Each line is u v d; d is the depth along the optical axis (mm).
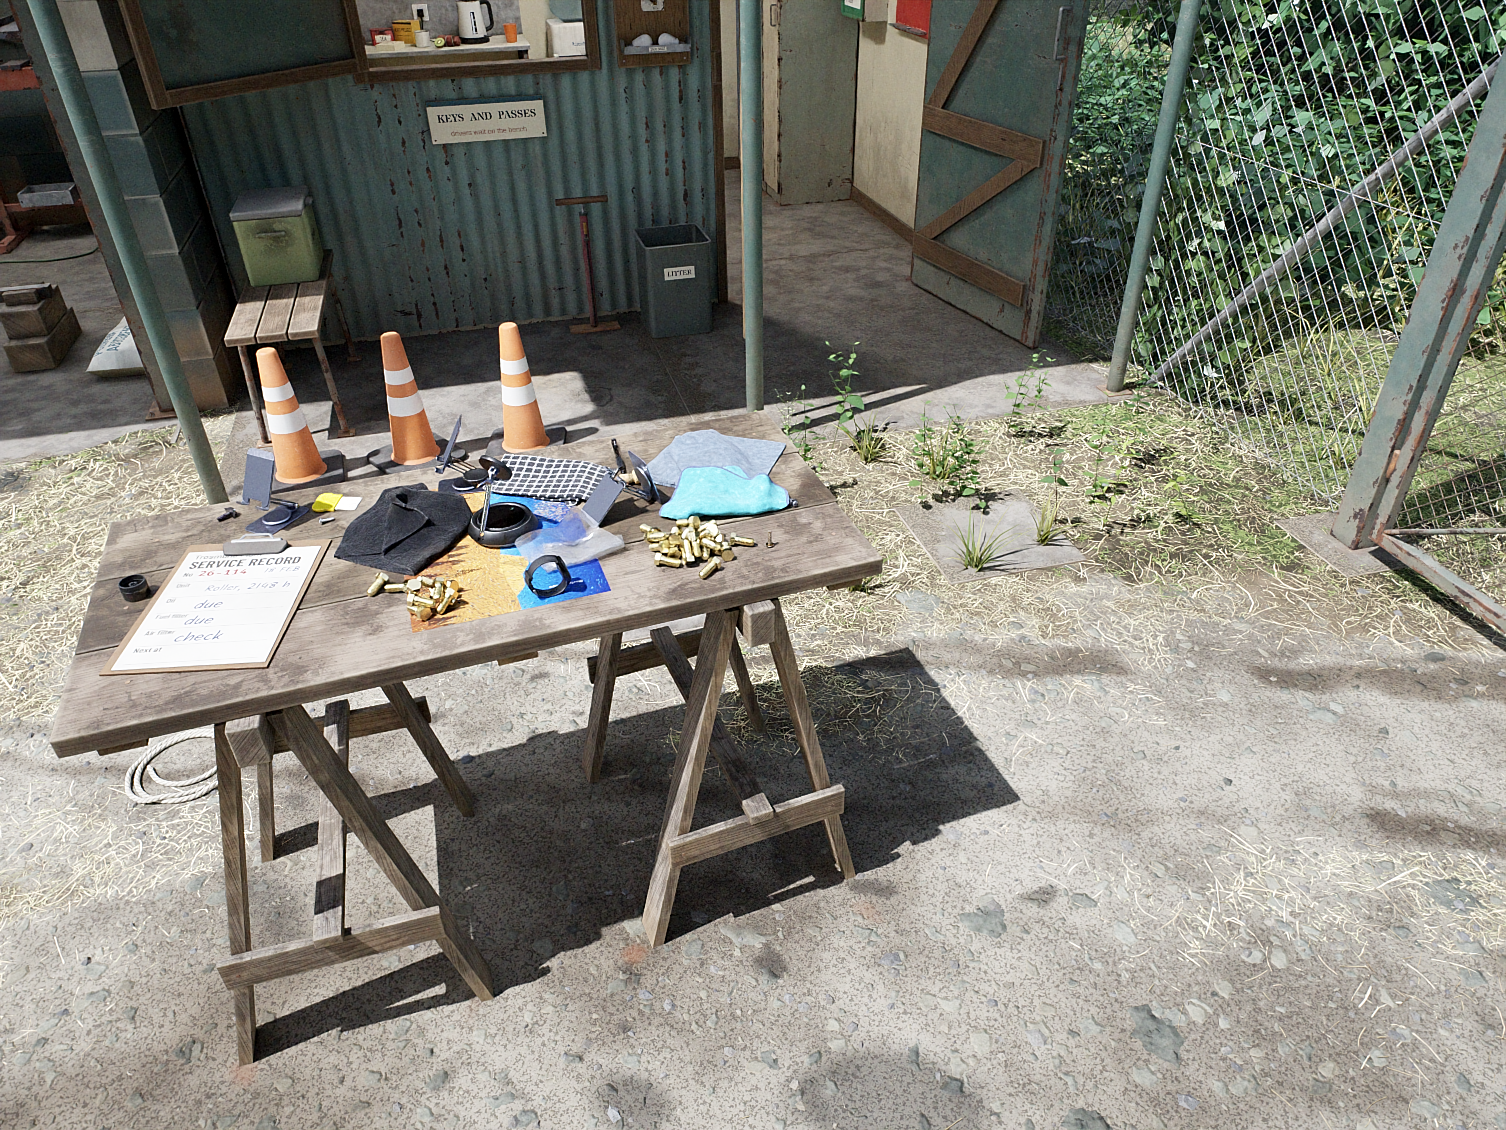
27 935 2050
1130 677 2645
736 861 2178
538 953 2001
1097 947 1995
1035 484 3459
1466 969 1946
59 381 4248
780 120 5953
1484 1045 1822
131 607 1573
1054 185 3992
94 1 3241
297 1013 1903
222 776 1478
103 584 1625
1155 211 3623
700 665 1733
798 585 1626
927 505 3342
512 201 4384
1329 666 2670
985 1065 1804
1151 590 2955
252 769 2418
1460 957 1967
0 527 3322
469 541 1713
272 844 2180
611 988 1937
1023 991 1920
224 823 1524
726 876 2146
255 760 1430
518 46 5840
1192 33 3308
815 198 6256
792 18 5671
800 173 6149
